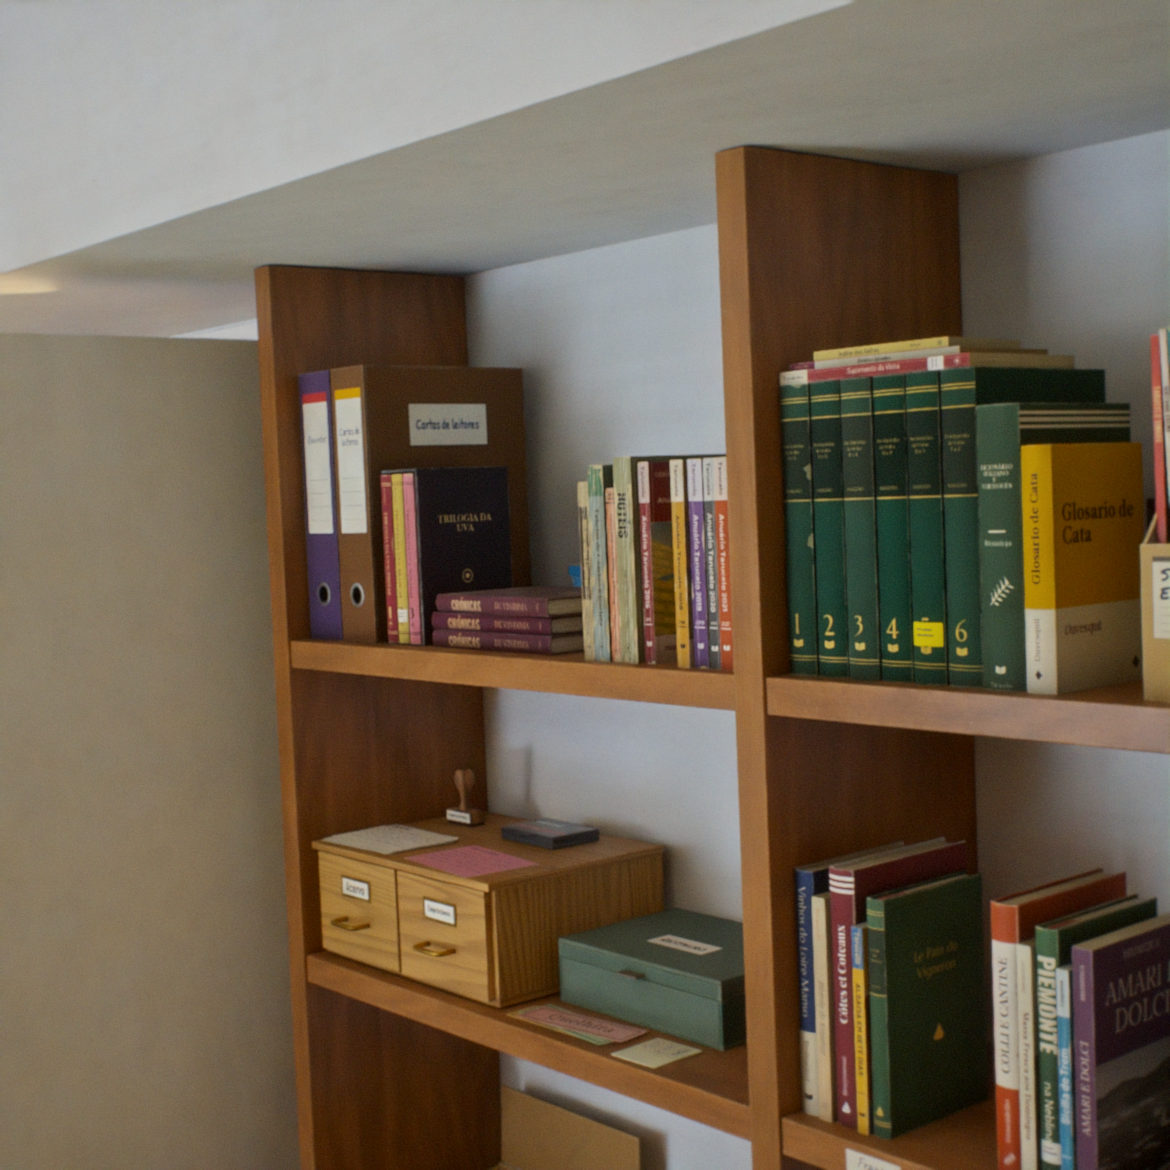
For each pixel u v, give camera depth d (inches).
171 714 91.10
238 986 93.91
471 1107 96.59
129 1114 89.93
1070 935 55.73
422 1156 94.50
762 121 58.20
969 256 69.59
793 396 62.24
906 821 68.18
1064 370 59.60
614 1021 76.22
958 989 63.53
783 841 63.67
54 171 81.48
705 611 66.51
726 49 48.40
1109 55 50.95
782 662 63.48
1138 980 55.92
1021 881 69.72
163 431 90.54
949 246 69.32
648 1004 74.96
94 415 88.07
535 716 93.31
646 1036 73.94
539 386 91.14
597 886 82.25
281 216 73.37
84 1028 88.26
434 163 63.14
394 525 82.88
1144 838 65.27
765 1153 64.36
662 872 84.95
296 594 88.84
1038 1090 56.31
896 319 67.30
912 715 57.81
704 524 66.31
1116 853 66.25
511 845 86.19
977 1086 64.34
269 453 88.65
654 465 68.93
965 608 57.09
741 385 62.62
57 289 94.23
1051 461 54.19
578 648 75.76
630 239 84.34
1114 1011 55.07
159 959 90.88
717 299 80.63
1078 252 65.74
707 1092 66.84
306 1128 90.44
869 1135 61.73
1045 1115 55.96
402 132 59.64
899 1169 59.57
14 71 84.21
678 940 78.07
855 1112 62.38
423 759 94.11
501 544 84.78
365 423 84.01
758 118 57.69
